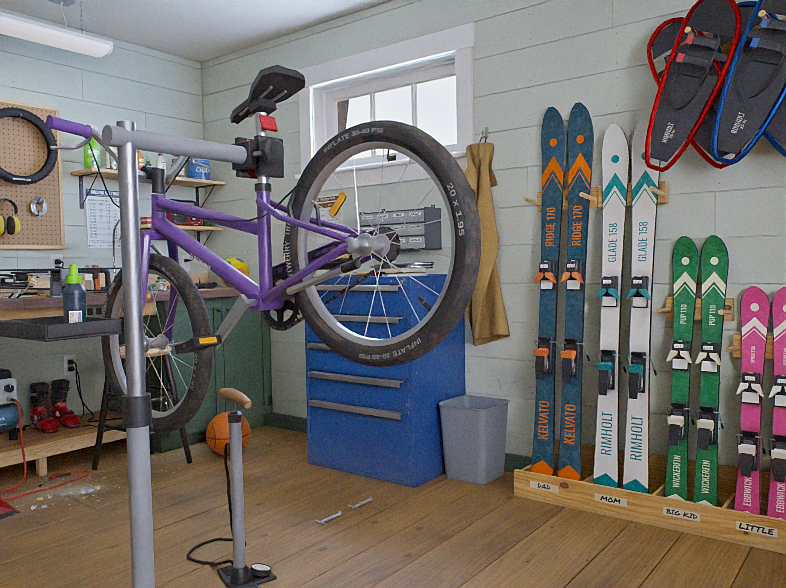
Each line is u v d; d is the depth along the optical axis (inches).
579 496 107.56
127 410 50.54
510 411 127.76
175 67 173.54
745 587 81.27
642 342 106.97
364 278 56.38
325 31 152.09
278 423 166.83
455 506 110.36
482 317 129.08
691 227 106.52
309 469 132.07
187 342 58.65
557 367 121.49
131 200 50.28
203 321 67.37
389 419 122.51
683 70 98.61
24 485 125.65
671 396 105.08
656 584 82.45
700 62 94.70
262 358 165.01
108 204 159.09
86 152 149.39
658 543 94.36
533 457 117.58
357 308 125.98
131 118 163.81
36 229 145.19
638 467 106.29
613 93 113.06
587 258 117.14
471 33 128.10
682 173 106.96
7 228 139.69
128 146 50.06
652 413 111.77
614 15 112.36
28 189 143.78
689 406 107.93
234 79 171.93
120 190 50.23
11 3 138.06
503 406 123.92
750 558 89.10
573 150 116.58
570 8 116.93
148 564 51.53
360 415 126.76
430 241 132.20
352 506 110.08
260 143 59.39
